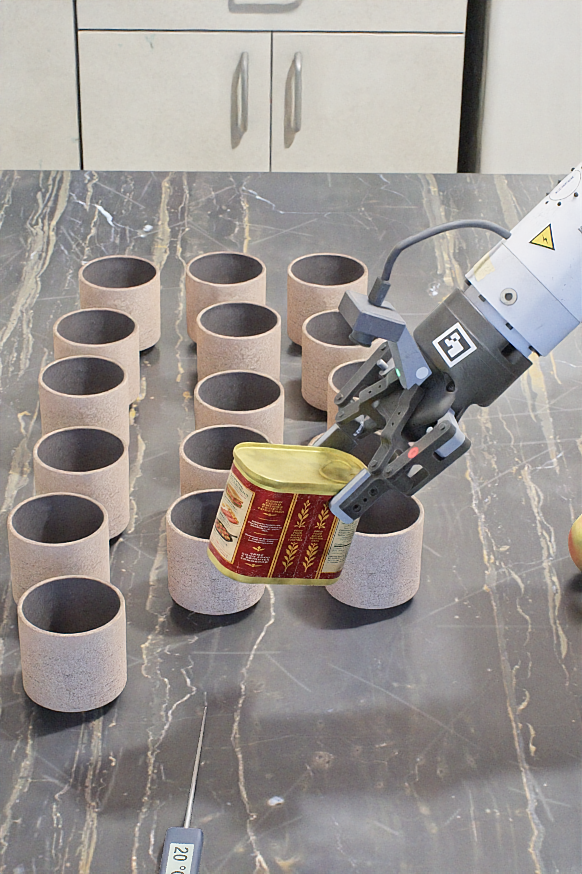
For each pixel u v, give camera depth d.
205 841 1.405
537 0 3.035
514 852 1.400
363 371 1.460
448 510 1.779
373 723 1.520
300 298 1.993
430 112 3.176
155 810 1.433
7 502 1.781
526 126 3.137
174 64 3.130
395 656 1.593
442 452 1.360
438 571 1.697
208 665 1.580
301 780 1.463
